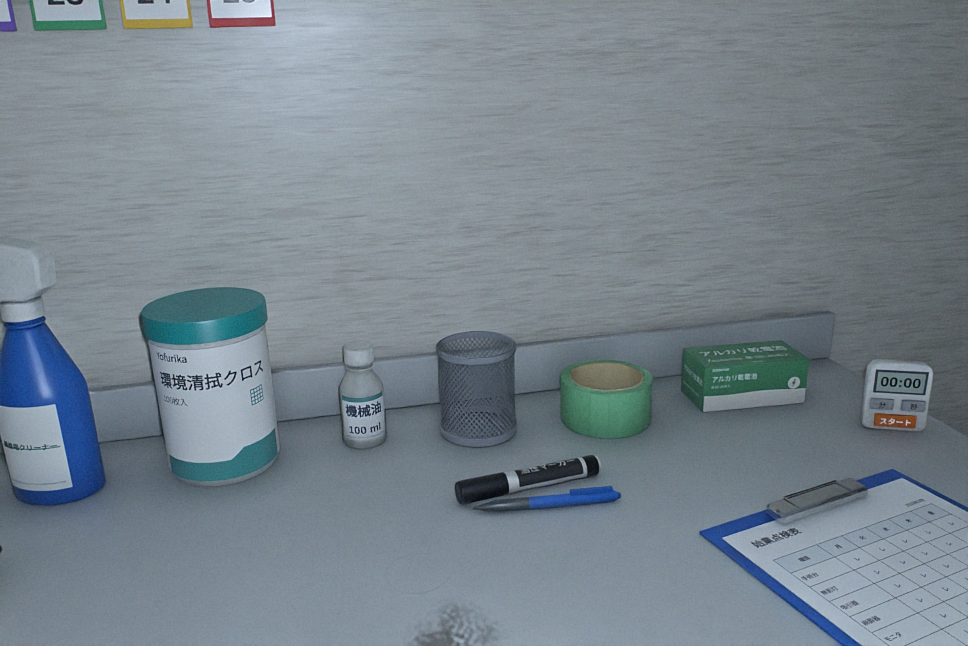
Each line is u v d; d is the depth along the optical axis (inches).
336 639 22.19
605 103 34.83
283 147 32.40
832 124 37.57
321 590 24.21
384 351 36.04
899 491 28.41
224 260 33.24
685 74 35.23
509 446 32.59
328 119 32.46
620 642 21.83
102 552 26.32
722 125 36.35
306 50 31.48
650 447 32.23
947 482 29.20
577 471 29.60
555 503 28.05
